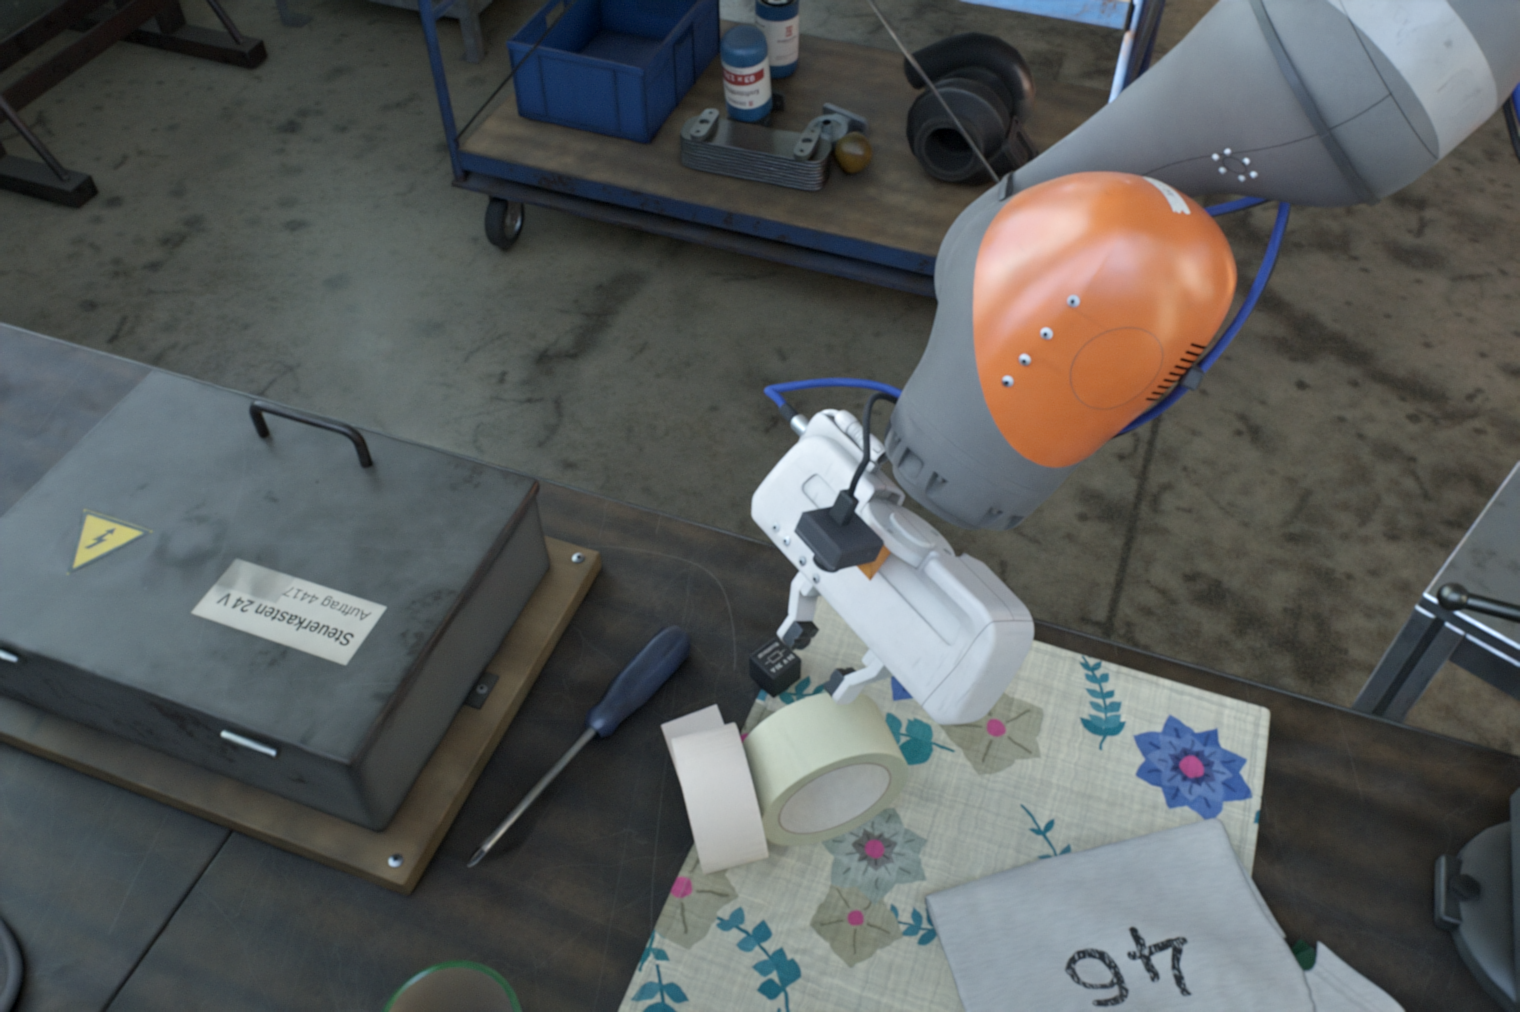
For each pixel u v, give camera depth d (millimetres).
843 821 853
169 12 3234
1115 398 651
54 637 829
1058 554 2171
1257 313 2601
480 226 2795
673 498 2255
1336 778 895
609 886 840
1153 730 919
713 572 1018
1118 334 627
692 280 2669
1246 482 2284
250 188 2890
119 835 863
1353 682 1997
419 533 890
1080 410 652
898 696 938
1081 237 619
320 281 2665
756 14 2646
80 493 915
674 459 2320
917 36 3362
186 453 942
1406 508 2243
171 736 849
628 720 925
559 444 2345
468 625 880
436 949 811
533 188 2602
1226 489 2273
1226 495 2263
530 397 2429
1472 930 805
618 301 2623
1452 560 1003
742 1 3489
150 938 815
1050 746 910
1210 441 2354
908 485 714
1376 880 844
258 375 2469
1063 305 624
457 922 823
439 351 2517
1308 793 887
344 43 3331
